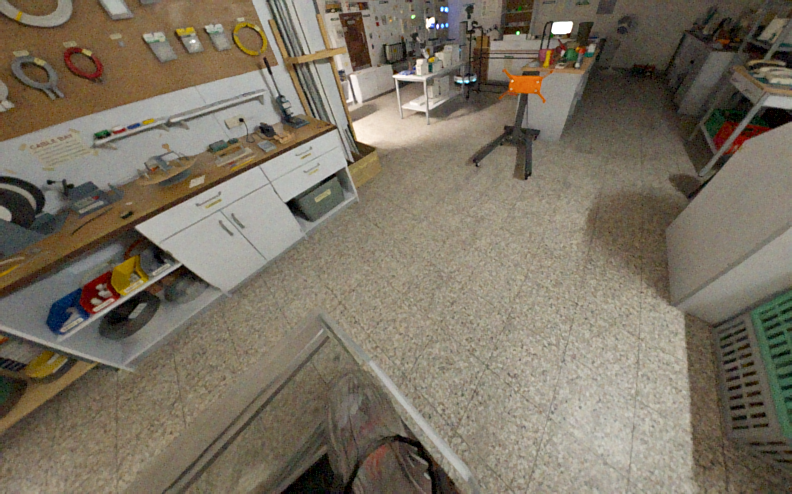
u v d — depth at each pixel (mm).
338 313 1338
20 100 895
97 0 981
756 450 690
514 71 4675
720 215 1056
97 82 1058
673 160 2160
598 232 1594
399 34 5576
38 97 935
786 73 1542
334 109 2164
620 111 3221
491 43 4673
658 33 4271
